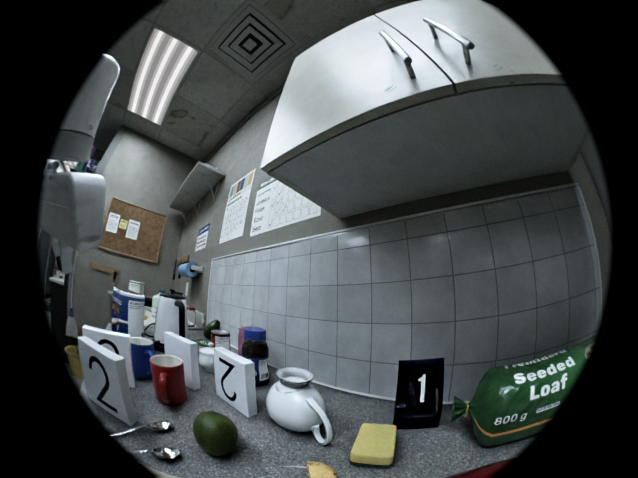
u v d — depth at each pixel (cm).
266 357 44.6
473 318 29.9
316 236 60.3
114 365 12.0
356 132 26.0
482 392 15.8
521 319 22.9
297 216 69.5
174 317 52.8
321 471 12.6
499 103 14.7
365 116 23.0
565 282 17.1
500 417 10.1
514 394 10.9
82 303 75.2
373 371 39.0
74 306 65.0
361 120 23.7
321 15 71.1
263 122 122.4
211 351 44.8
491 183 33.1
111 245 117.4
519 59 8.2
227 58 97.1
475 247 33.3
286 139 32.0
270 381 44.9
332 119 25.8
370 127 24.8
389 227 47.0
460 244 35.6
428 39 18.3
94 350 11.0
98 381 9.1
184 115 144.3
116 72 6.6
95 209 9.0
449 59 15.5
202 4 41.3
